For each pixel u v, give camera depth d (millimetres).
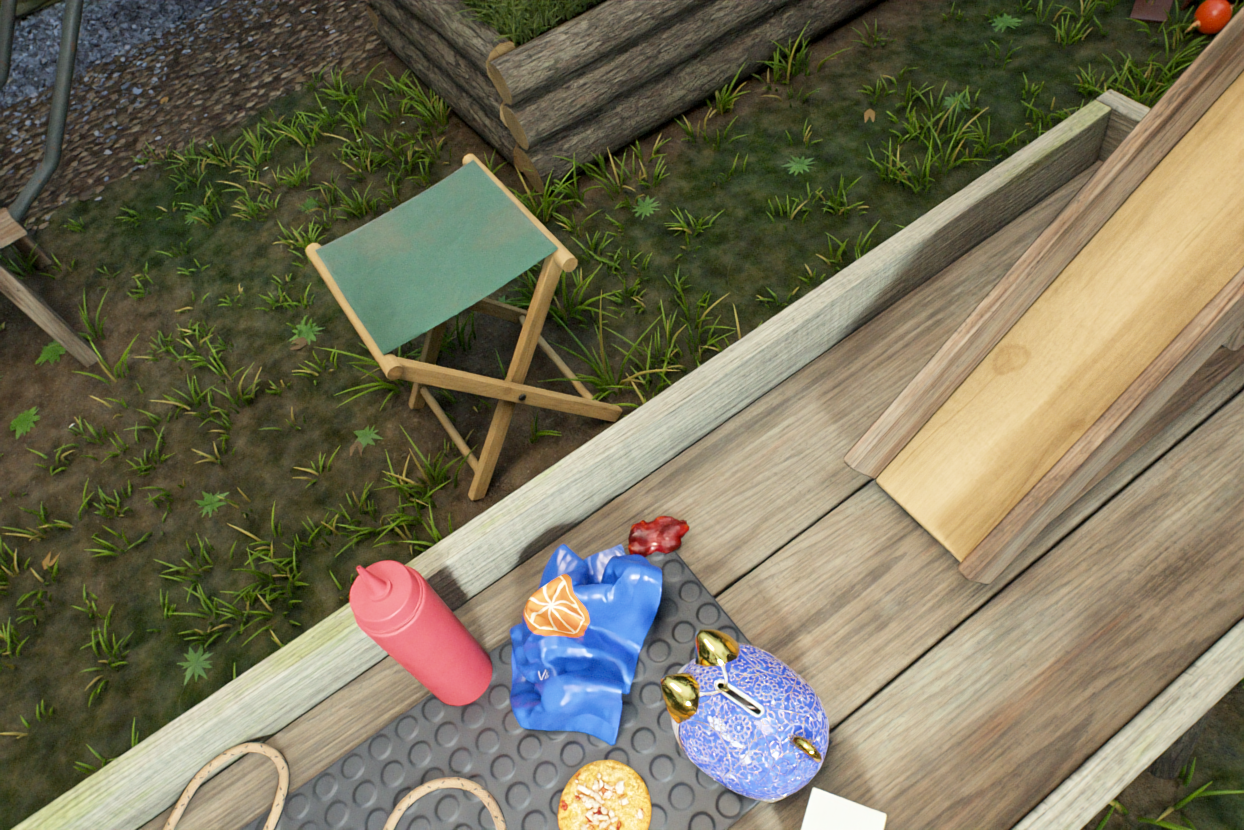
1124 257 677
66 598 1597
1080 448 617
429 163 2165
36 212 2341
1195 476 723
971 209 859
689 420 801
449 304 1268
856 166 1901
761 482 790
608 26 1810
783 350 820
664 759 663
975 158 1856
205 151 2337
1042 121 1885
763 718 579
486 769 681
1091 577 690
